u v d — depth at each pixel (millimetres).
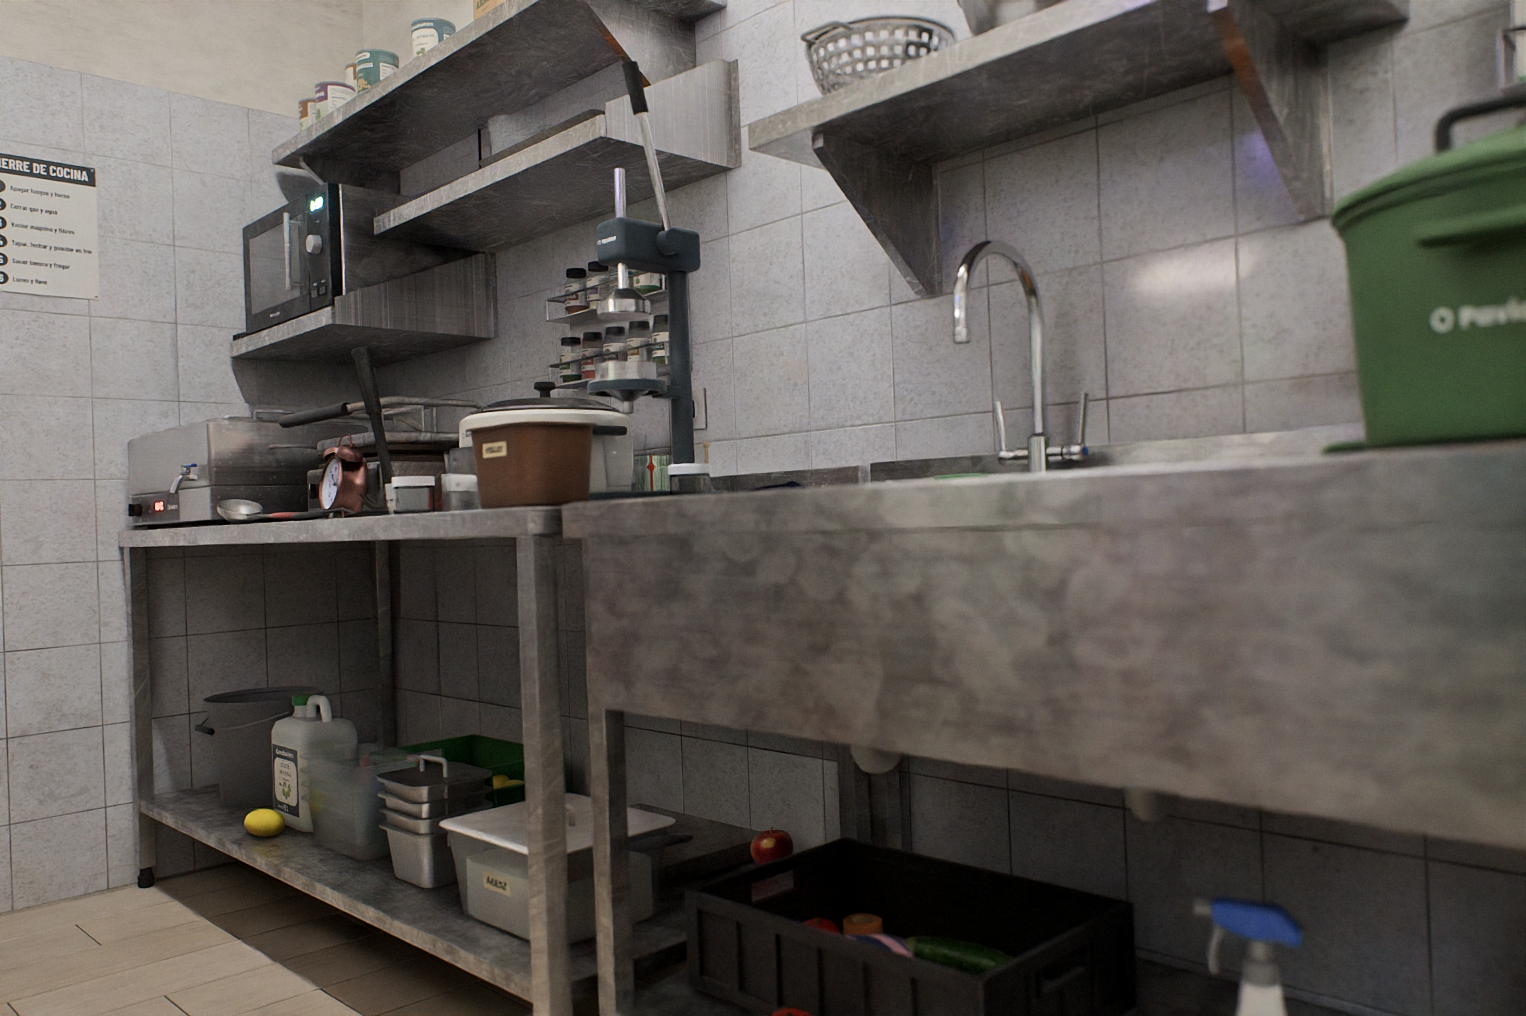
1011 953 1627
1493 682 804
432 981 2209
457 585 3093
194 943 2466
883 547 1192
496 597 2955
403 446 2344
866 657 1211
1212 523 944
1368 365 1058
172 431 2630
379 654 3311
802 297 2169
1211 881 1630
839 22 1691
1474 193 940
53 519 2816
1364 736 865
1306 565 892
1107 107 1695
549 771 1598
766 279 2236
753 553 1329
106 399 2905
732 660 1359
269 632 3165
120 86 2950
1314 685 890
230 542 2355
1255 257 1567
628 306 1859
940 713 1144
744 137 2271
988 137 1811
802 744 2193
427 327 2805
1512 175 920
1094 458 1728
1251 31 1355
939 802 1966
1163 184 1658
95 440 2885
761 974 1526
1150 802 1334
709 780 2385
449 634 3128
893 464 2001
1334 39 1475
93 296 2888
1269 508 905
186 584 3021
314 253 2753
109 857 2877
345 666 3310
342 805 2509
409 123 2883
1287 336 1539
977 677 1112
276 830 2445
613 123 2084
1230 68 1560
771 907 1728
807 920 1707
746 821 2308
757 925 1518
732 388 2311
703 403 2363
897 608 1180
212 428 2479
